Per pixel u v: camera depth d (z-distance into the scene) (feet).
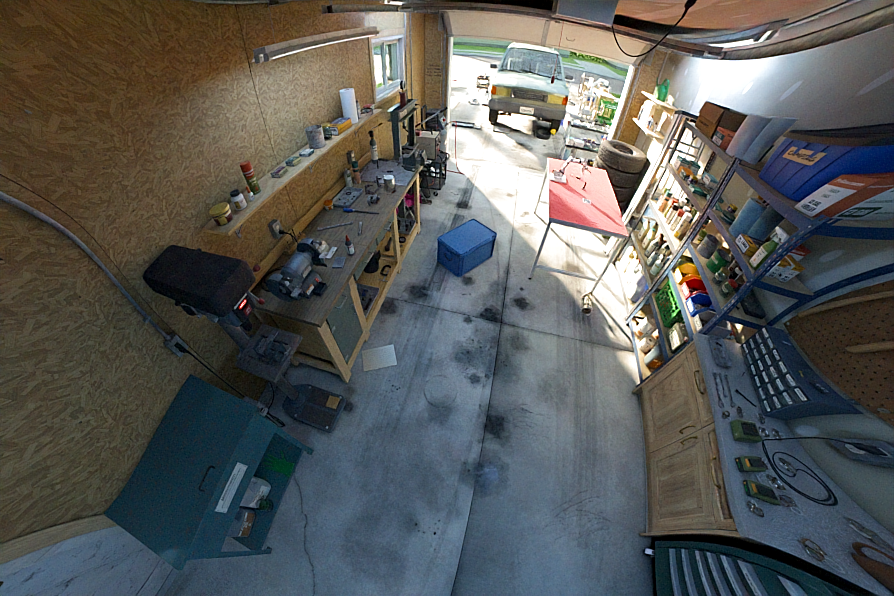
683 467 4.540
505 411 7.154
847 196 2.790
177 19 2.703
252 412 4.161
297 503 5.685
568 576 4.692
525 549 5.141
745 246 4.226
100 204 2.536
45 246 2.166
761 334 4.243
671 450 5.083
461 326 8.874
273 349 4.659
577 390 7.472
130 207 2.981
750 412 3.889
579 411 7.091
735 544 3.880
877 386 3.002
